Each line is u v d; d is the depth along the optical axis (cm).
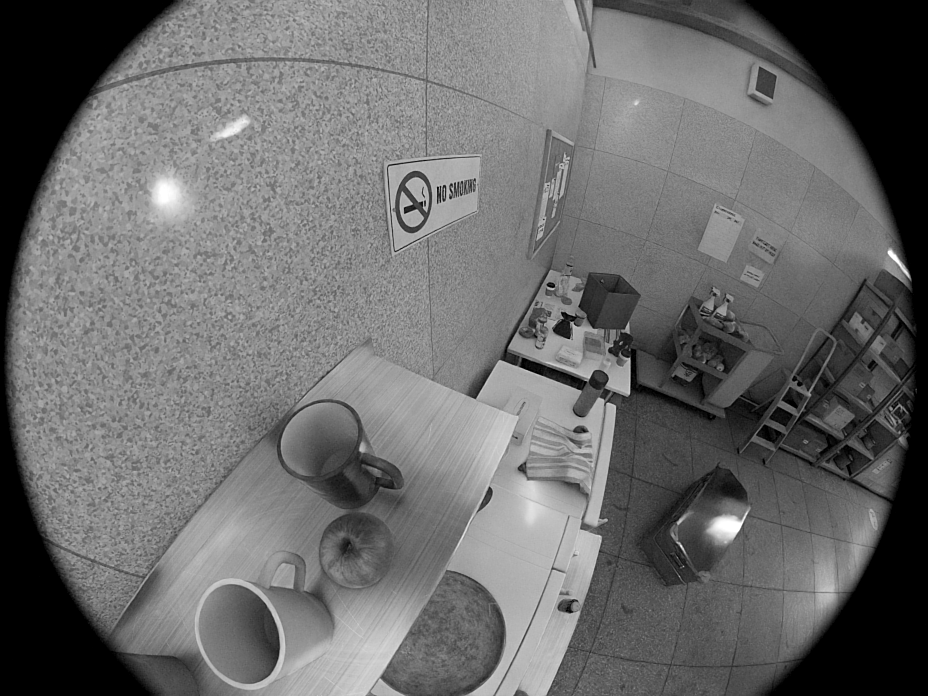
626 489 155.2
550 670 37.5
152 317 11.8
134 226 8.5
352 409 22.3
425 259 44.7
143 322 11.2
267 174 16.2
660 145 129.5
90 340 7.5
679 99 99.5
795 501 116.2
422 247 42.4
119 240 7.9
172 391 14.6
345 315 32.3
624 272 207.0
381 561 17.3
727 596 85.5
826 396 104.0
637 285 207.4
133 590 8.6
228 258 16.4
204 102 8.5
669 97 102.5
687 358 172.9
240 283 18.2
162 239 10.8
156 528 12.9
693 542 95.5
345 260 28.8
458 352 78.3
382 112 22.9
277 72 11.5
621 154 149.0
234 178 13.9
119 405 10.2
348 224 27.0
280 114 14.1
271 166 16.1
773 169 86.8
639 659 74.4
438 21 19.9
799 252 103.6
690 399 192.5
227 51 7.2
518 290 129.0
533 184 89.7
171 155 8.7
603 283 169.4
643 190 157.7
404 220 34.9
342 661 13.3
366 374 37.8
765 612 64.1
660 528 117.9
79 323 6.5
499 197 64.3
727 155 104.6
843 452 110.0
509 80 42.7
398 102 23.9
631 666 72.4
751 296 150.4
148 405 12.6
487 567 39.1
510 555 40.6
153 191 8.8
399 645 15.2
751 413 195.9
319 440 25.2
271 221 18.6
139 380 11.6
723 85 73.4
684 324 202.3
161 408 13.7
